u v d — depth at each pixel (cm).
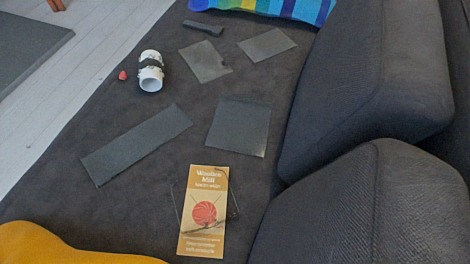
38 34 151.8
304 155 46.2
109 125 69.6
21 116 122.3
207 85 77.7
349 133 34.7
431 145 32.2
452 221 19.7
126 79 79.2
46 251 42.7
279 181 60.9
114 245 52.7
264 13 92.1
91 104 73.5
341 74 39.4
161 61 78.1
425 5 35.8
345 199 23.9
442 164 23.1
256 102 74.0
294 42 89.8
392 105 28.3
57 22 165.1
